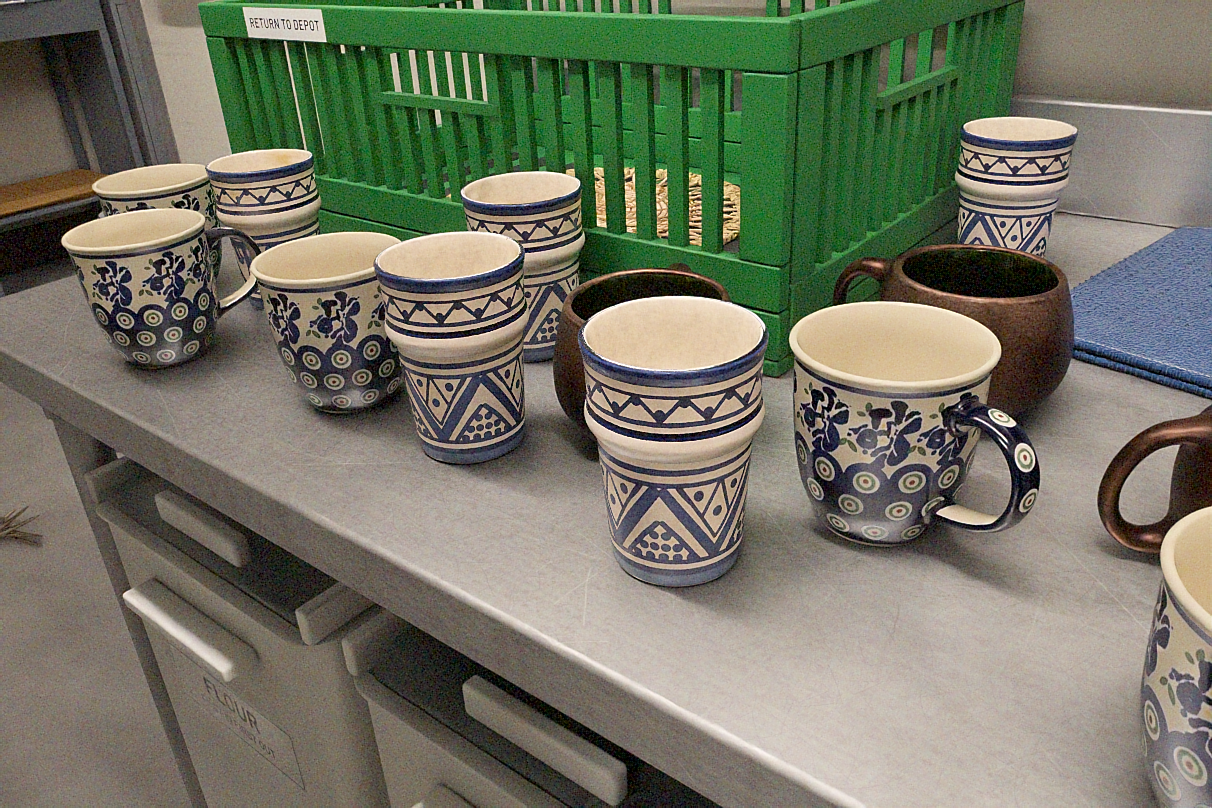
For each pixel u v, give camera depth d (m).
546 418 0.581
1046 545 0.445
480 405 0.519
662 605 0.422
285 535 0.530
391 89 1.033
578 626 0.412
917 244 0.745
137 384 0.655
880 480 0.419
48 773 1.488
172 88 1.851
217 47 0.863
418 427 0.541
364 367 0.577
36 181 3.592
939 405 0.399
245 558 0.738
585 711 0.406
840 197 0.628
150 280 0.634
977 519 0.413
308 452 0.559
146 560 0.832
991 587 0.421
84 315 0.778
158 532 0.916
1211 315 0.640
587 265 0.678
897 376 0.480
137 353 0.661
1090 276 0.729
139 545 0.828
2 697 1.642
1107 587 0.417
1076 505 0.473
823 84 0.558
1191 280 0.698
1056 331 0.508
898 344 0.473
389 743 0.653
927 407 0.398
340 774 0.748
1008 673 0.375
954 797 0.325
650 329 0.442
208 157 1.867
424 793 0.648
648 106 0.597
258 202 0.715
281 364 0.672
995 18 0.774
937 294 0.511
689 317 0.440
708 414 0.383
